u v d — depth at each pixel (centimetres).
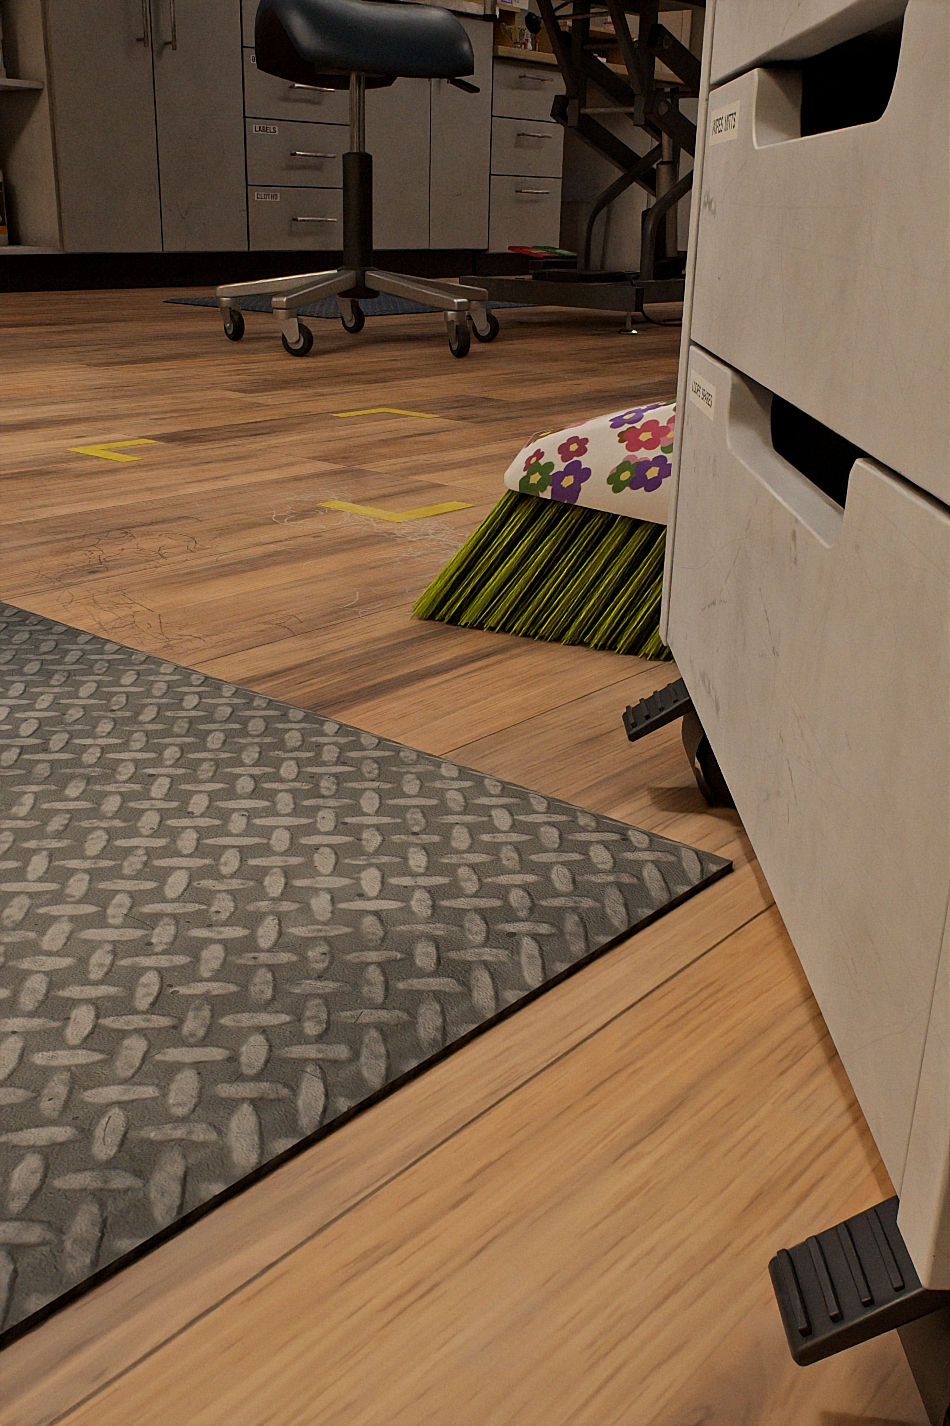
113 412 166.7
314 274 249.3
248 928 47.2
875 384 29.1
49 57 354.5
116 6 363.8
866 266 30.0
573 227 570.1
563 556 81.1
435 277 491.7
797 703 35.4
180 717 66.3
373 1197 36.0
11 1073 39.1
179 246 397.3
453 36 229.8
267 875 51.0
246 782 59.1
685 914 50.9
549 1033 43.4
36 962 44.8
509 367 223.6
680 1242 34.7
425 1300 32.7
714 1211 35.8
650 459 76.2
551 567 83.1
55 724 65.0
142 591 91.1
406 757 62.2
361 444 148.7
